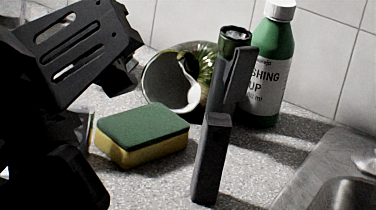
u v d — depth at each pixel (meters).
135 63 1.036
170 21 1.110
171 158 0.889
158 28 1.122
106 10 0.476
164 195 0.824
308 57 1.038
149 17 1.122
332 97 1.042
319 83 1.043
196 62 0.971
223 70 0.904
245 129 0.982
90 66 0.470
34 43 0.486
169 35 1.118
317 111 1.058
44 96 0.465
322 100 1.049
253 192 0.862
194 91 0.967
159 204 0.808
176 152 0.902
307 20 1.021
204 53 0.974
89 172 0.443
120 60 0.511
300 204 0.856
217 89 0.916
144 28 1.132
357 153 0.968
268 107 0.977
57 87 0.473
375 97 1.016
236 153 0.927
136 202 0.804
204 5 1.078
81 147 0.846
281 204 0.846
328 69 1.031
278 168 0.916
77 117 0.590
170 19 1.109
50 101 0.468
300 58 1.043
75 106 0.836
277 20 0.938
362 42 0.999
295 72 1.053
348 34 1.004
